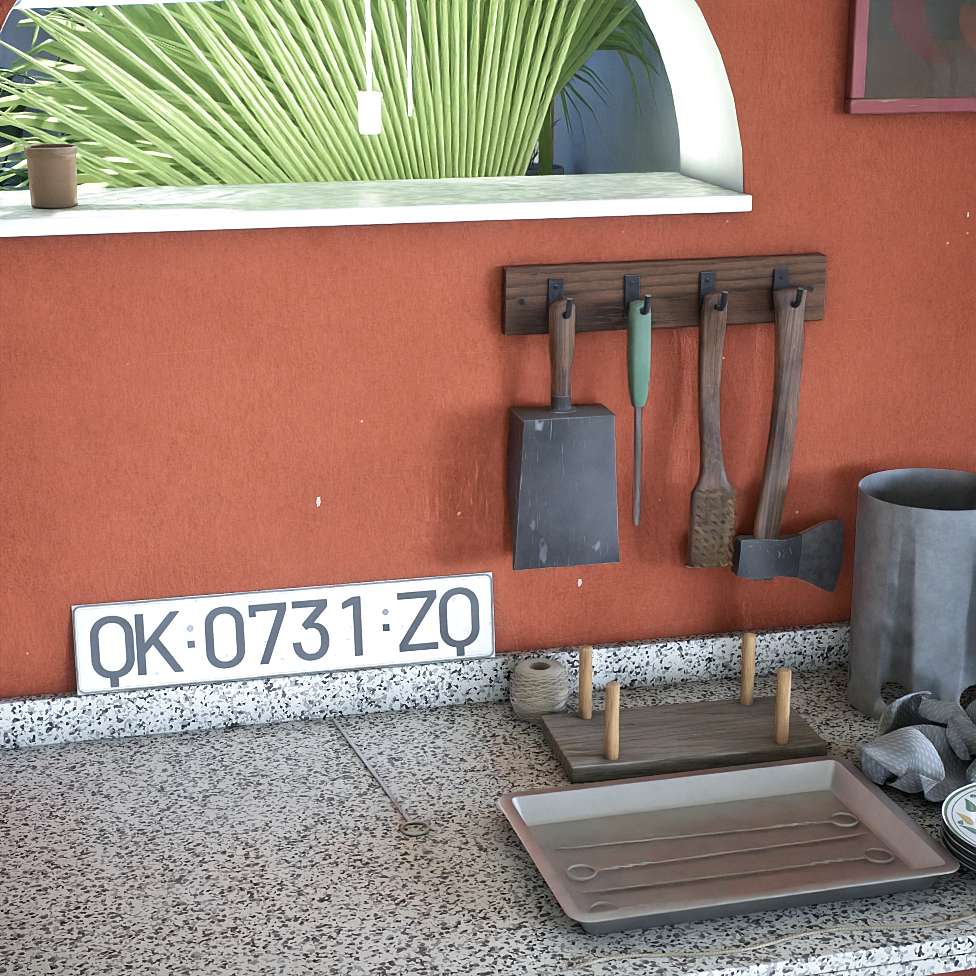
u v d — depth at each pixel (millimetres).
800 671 2330
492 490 2183
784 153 2158
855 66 2131
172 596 2123
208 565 2123
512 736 2134
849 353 2248
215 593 2135
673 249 2157
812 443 2269
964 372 2294
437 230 2082
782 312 2147
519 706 2175
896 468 2307
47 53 6098
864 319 2241
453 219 2060
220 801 1969
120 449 2062
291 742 2118
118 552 2093
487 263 2107
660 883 1780
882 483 2245
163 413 2063
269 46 2720
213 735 2138
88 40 2865
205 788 2000
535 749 2099
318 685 2174
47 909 1743
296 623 2161
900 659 2143
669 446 2224
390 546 2171
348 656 2181
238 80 2538
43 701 2098
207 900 1760
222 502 2107
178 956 1660
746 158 2148
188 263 2024
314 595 2162
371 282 2080
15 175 3182
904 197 2210
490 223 2095
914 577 2110
